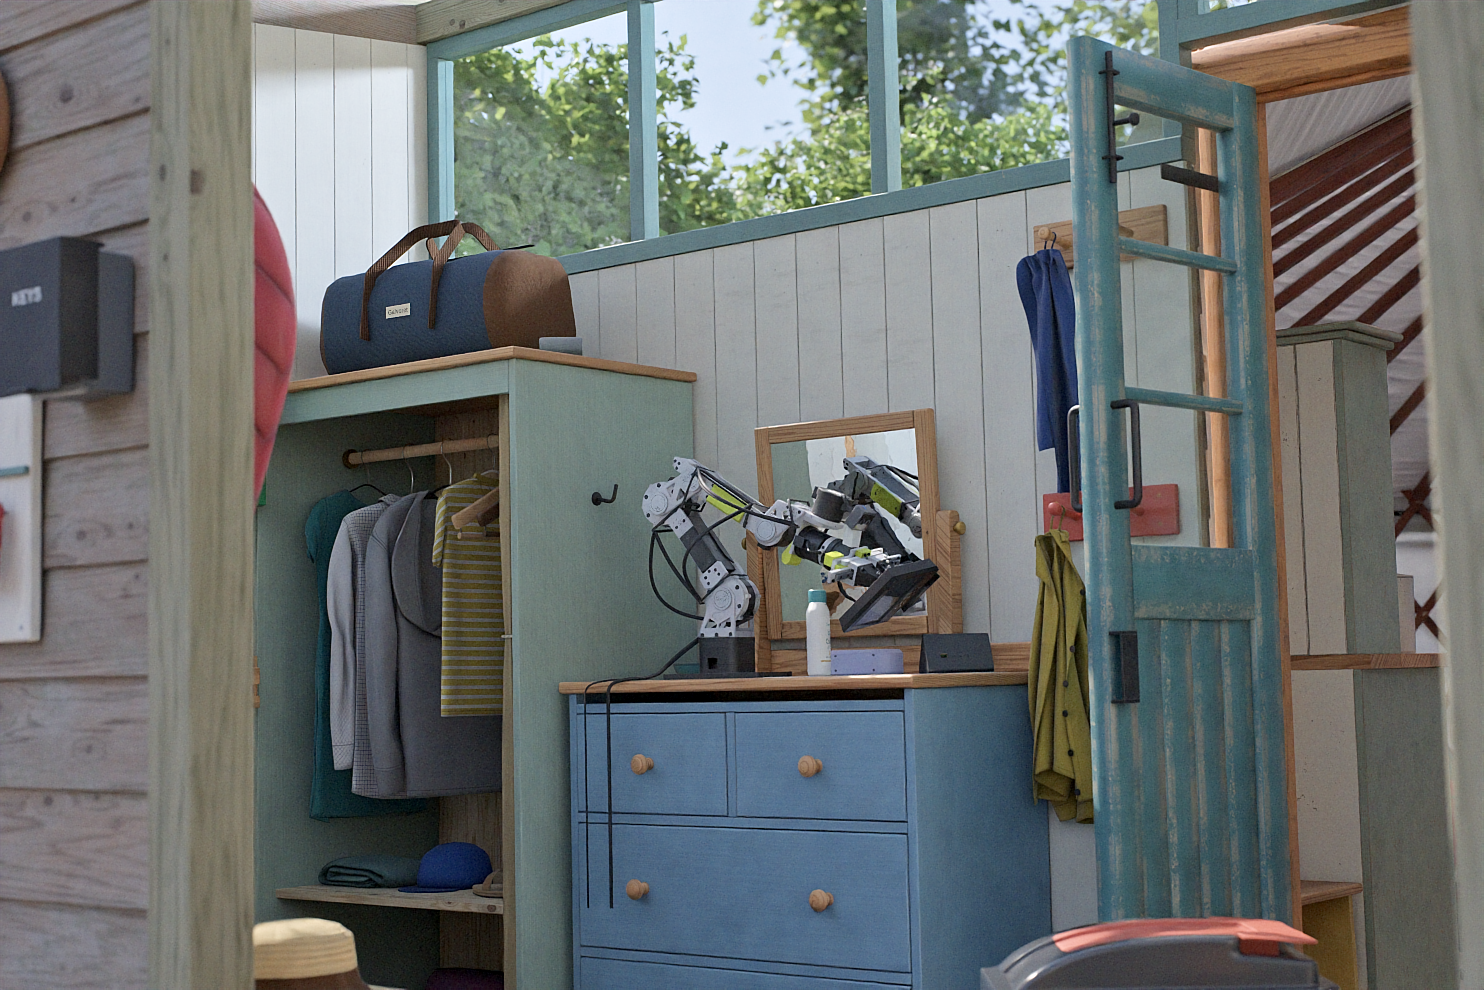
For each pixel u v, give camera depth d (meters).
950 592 3.987
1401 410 8.905
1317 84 3.771
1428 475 9.406
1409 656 4.563
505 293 4.345
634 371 4.337
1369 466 4.548
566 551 4.166
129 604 2.289
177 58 2.240
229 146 2.259
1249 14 3.738
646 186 4.640
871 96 4.256
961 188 4.100
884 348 4.201
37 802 2.381
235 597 2.222
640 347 4.610
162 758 2.190
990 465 4.031
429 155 5.071
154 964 2.180
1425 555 9.592
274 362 2.421
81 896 2.306
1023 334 4.001
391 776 4.359
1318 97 4.420
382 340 4.519
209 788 2.179
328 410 4.434
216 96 2.251
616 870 3.993
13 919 2.397
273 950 2.474
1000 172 4.046
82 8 2.399
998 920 3.747
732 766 3.834
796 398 4.333
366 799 4.651
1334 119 4.540
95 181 2.370
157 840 2.188
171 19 2.251
